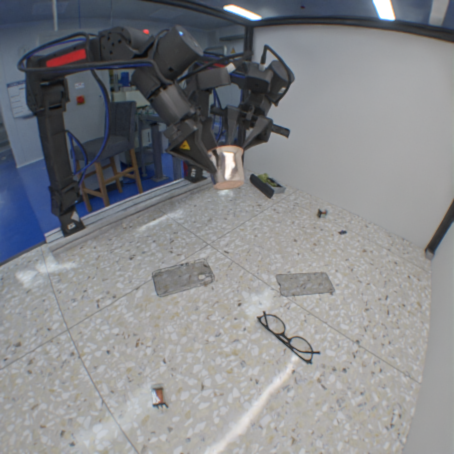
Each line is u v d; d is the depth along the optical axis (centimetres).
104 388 29.3
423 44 36.8
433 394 22.3
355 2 207.8
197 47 25.9
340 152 73.7
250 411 28.4
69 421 23.6
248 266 55.0
